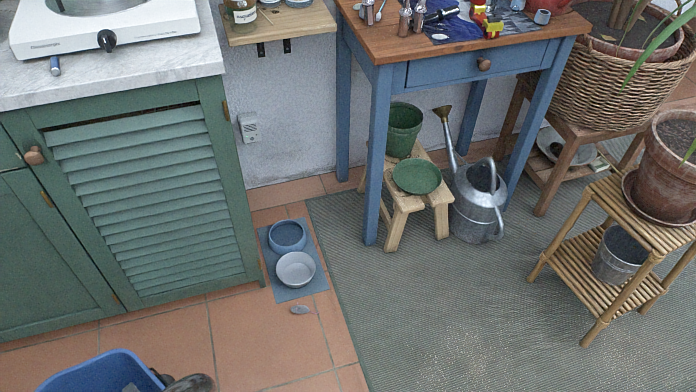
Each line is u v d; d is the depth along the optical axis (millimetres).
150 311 1473
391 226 1550
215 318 1463
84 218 1065
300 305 1470
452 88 1769
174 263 1282
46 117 860
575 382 1343
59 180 970
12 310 1226
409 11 1079
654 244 1095
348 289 1536
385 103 1196
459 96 1809
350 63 1460
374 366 1368
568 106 1445
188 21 895
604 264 1330
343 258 1616
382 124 1247
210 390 370
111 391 1040
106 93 864
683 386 1336
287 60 1469
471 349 1407
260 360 1377
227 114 974
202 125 992
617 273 1315
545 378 1350
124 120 932
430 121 1860
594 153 1706
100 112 888
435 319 1471
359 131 1783
